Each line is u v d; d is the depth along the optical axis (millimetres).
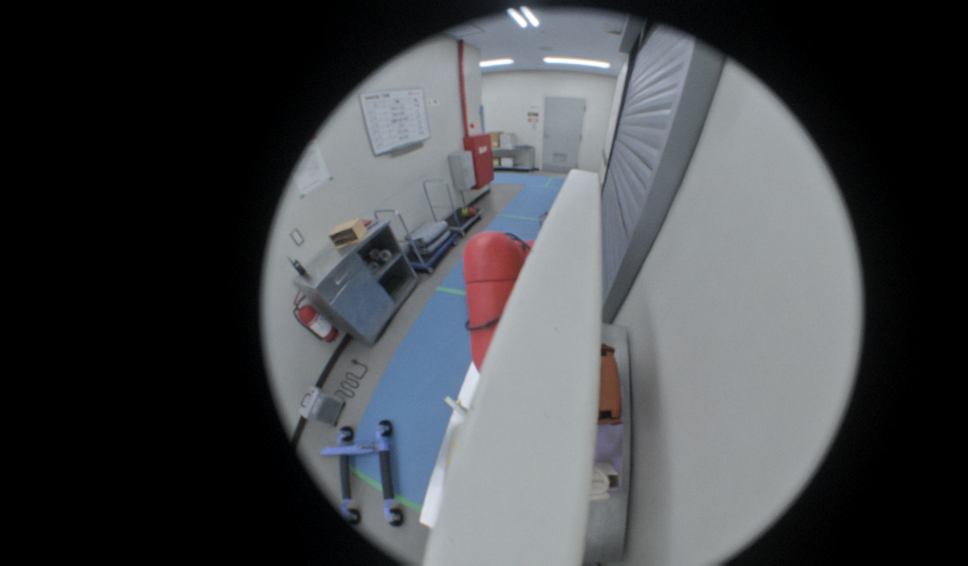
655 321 599
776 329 196
